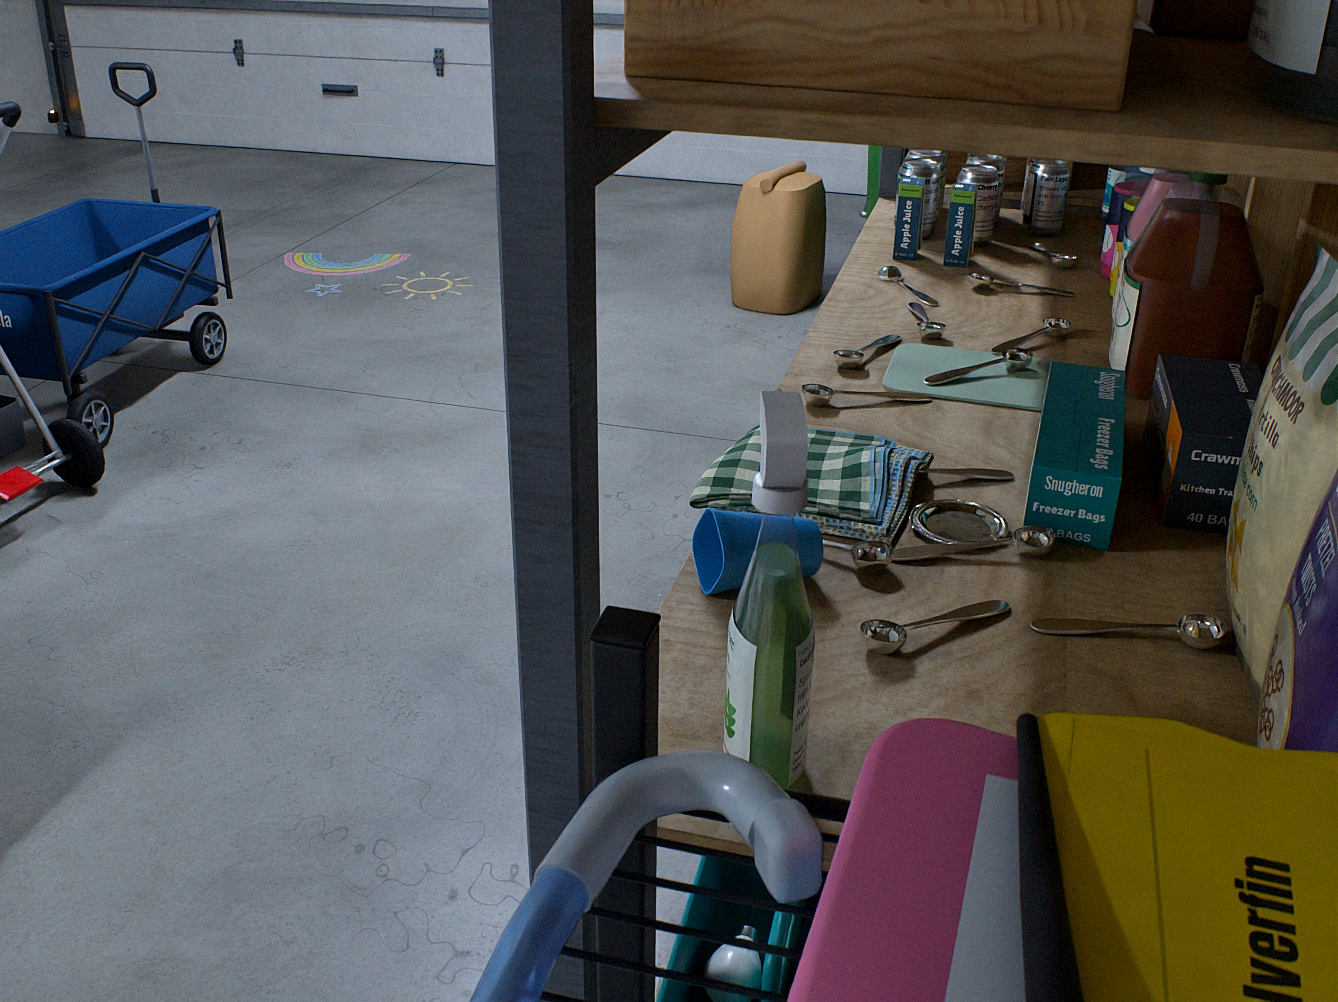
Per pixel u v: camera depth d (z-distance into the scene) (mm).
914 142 603
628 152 759
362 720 2586
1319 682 724
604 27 6469
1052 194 2074
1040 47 623
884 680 987
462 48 6713
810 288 4888
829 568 1138
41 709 2593
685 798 522
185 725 2558
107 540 3223
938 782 460
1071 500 1162
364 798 2375
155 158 7073
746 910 1384
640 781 517
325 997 1960
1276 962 370
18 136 7603
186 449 3709
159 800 2356
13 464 3604
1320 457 864
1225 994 360
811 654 821
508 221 633
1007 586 1114
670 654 1014
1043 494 1167
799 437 750
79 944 2039
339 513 3373
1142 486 1293
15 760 2446
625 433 3853
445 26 6684
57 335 3446
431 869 2214
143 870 2193
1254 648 957
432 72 6815
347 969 2011
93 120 7493
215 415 3929
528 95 602
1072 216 2241
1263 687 832
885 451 1276
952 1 626
